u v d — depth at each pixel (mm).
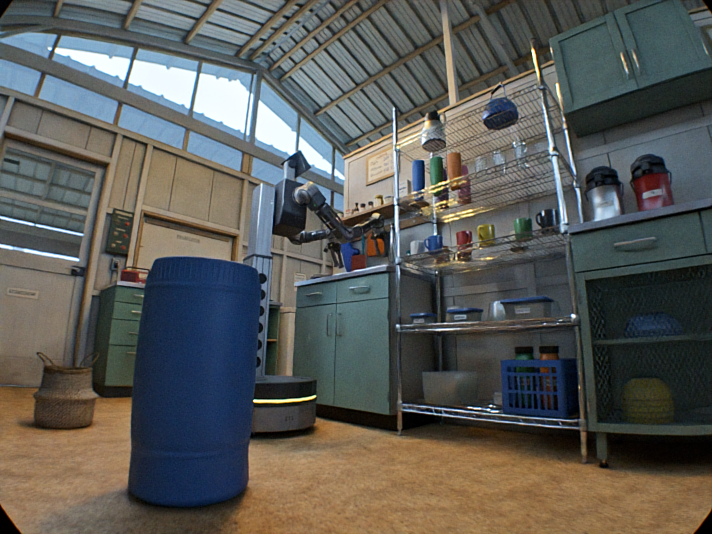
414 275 2241
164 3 3486
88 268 3127
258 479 1136
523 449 1505
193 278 994
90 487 926
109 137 3435
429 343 2251
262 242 2047
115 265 3271
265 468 1253
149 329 973
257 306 1141
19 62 2809
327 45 4498
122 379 2694
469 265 2201
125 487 966
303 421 1814
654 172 1424
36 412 1533
